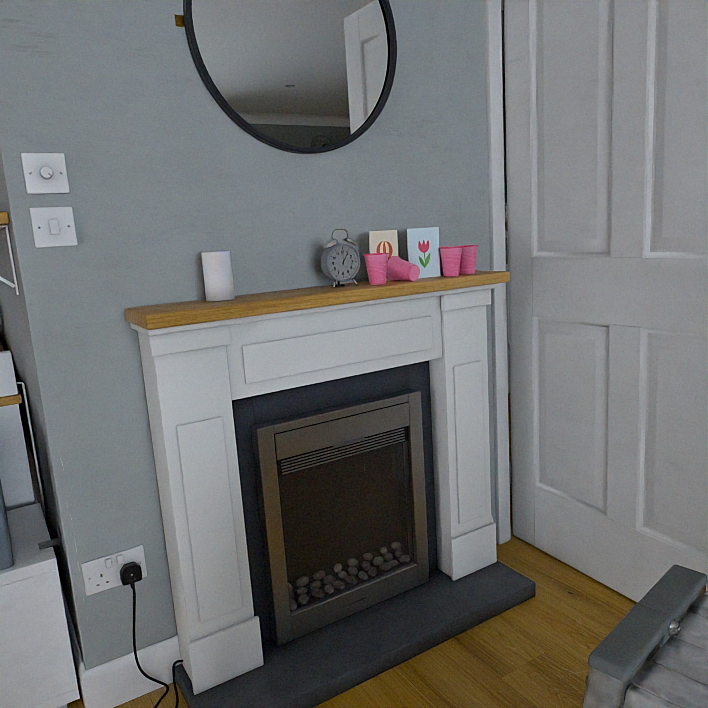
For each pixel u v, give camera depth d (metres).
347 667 1.600
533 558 2.151
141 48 1.431
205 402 1.465
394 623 1.766
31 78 1.325
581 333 1.894
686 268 1.567
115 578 1.548
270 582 1.668
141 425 1.542
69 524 1.483
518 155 2.001
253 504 1.649
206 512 1.495
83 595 1.521
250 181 1.608
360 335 1.671
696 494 1.639
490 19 1.927
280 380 1.569
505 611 1.869
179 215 1.525
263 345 1.526
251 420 1.615
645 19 1.564
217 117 1.543
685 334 1.599
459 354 1.862
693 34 1.470
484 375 1.927
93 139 1.403
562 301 1.932
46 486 1.816
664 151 1.575
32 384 1.624
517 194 2.029
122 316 1.485
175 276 1.539
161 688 1.639
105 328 1.468
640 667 0.547
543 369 2.053
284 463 1.642
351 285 1.683
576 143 1.804
